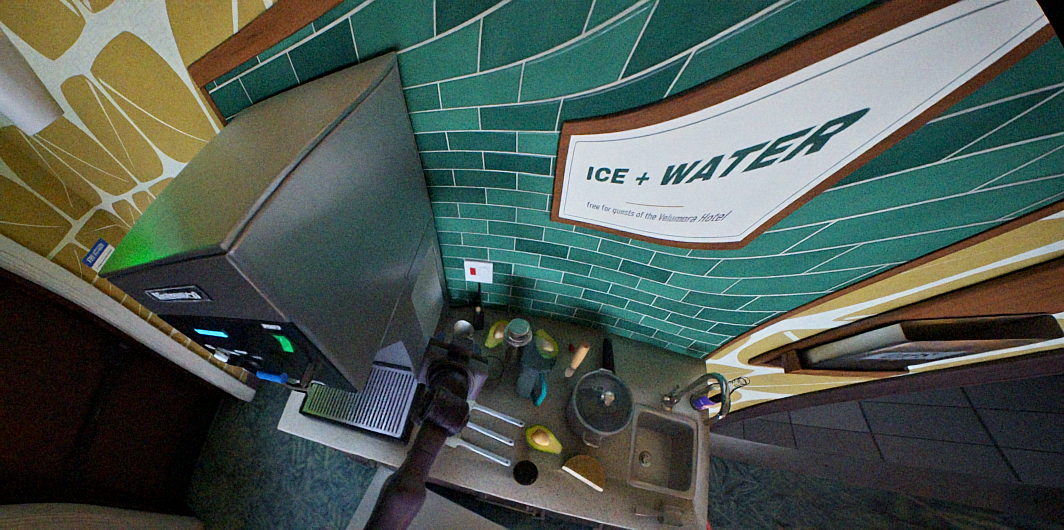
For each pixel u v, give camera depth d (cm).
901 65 30.1
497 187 57.6
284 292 31.8
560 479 79.2
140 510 168.4
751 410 85.6
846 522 109.6
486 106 40.2
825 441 119.4
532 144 44.0
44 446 120.4
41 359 113.4
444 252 84.7
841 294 48.2
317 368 48.7
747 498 119.1
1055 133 33.7
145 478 187.5
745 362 69.1
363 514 98.0
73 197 94.1
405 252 59.1
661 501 67.2
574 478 78.1
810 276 46.7
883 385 64.5
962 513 106.2
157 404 189.6
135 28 45.7
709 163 36.2
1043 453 108.4
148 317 141.8
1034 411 112.5
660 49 30.7
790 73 30.5
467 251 81.2
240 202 24.6
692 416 70.8
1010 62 29.9
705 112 32.8
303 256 32.9
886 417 118.6
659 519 65.1
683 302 60.5
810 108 32.0
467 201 64.6
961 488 108.1
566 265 71.3
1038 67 30.7
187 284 31.8
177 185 38.1
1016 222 39.2
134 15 44.4
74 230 96.2
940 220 39.7
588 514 73.6
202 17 41.0
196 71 46.1
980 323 49.2
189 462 226.3
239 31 39.8
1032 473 107.2
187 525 195.4
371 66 34.6
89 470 144.3
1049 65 30.6
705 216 41.5
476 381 41.3
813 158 34.8
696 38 30.0
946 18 28.3
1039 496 105.0
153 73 50.1
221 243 22.5
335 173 32.9
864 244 42.3
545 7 30.2
